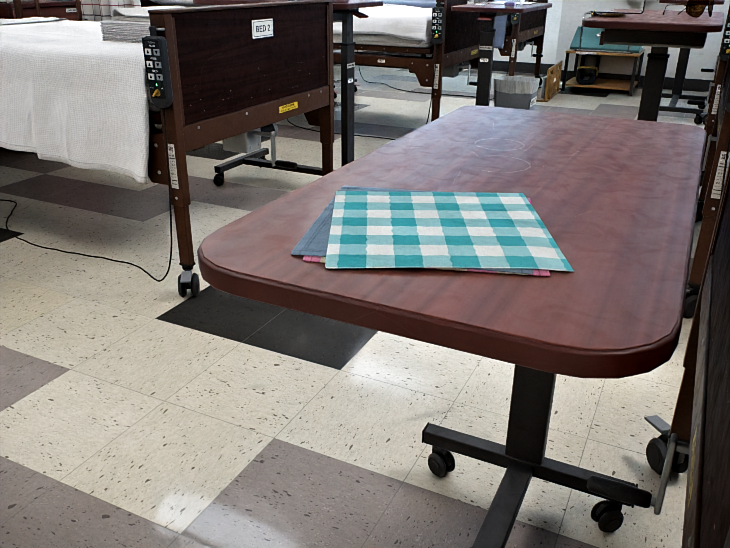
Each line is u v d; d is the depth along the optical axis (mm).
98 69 1920
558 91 5651
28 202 2909
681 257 542
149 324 1924
